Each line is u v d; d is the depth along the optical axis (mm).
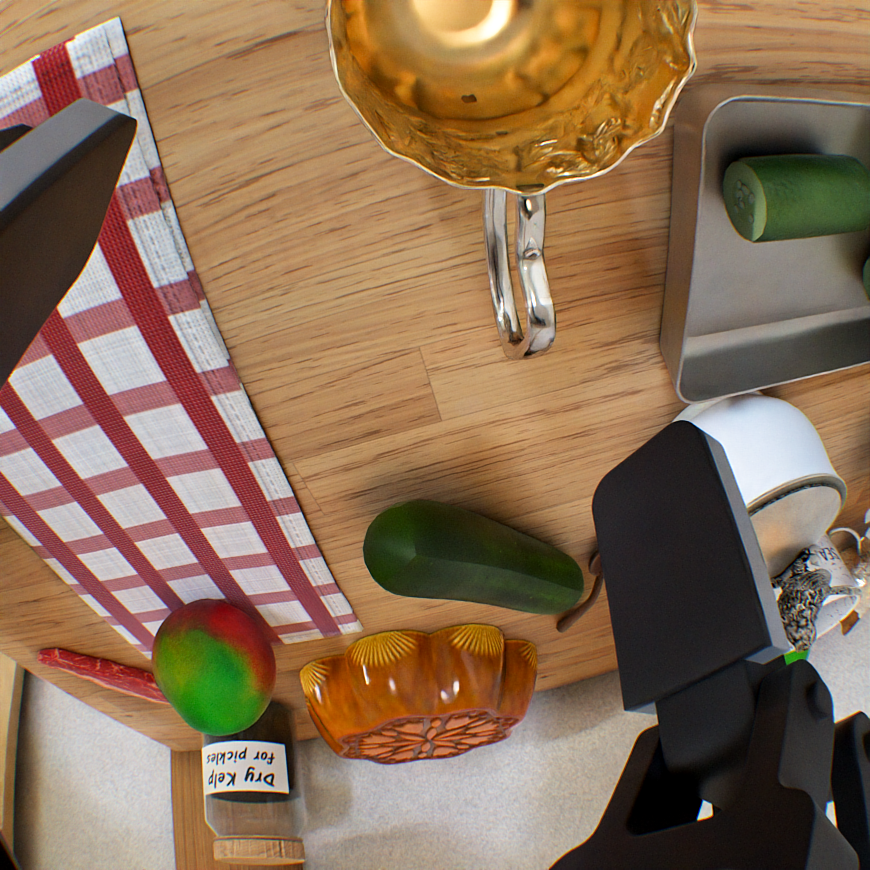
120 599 336
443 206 200
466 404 269
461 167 113
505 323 157
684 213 191
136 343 212
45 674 413
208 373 229
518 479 313
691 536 75
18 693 645
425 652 412
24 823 536
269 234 196
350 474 290
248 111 163
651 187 203
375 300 223
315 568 336
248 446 260
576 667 534
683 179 184
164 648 303
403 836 499
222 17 138
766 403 261
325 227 198
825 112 179
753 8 150
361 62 130
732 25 156
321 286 215
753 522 241
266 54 150
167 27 136
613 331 252
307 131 172
